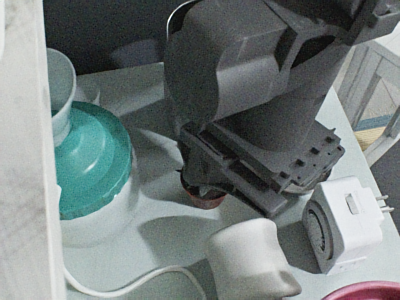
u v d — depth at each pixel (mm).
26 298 152
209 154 389
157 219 529
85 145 430
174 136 581
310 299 485
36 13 218
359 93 755
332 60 313
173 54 300
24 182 172
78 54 647
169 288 492
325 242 453
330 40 306
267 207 372
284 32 277
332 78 333
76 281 470
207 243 455
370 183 548
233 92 280
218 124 388
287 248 511
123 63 680
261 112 356
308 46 305
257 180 388
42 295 153
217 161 386
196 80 289
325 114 595
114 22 612
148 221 528
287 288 424
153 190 546
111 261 506
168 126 588
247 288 423
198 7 273
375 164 1246
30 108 188
